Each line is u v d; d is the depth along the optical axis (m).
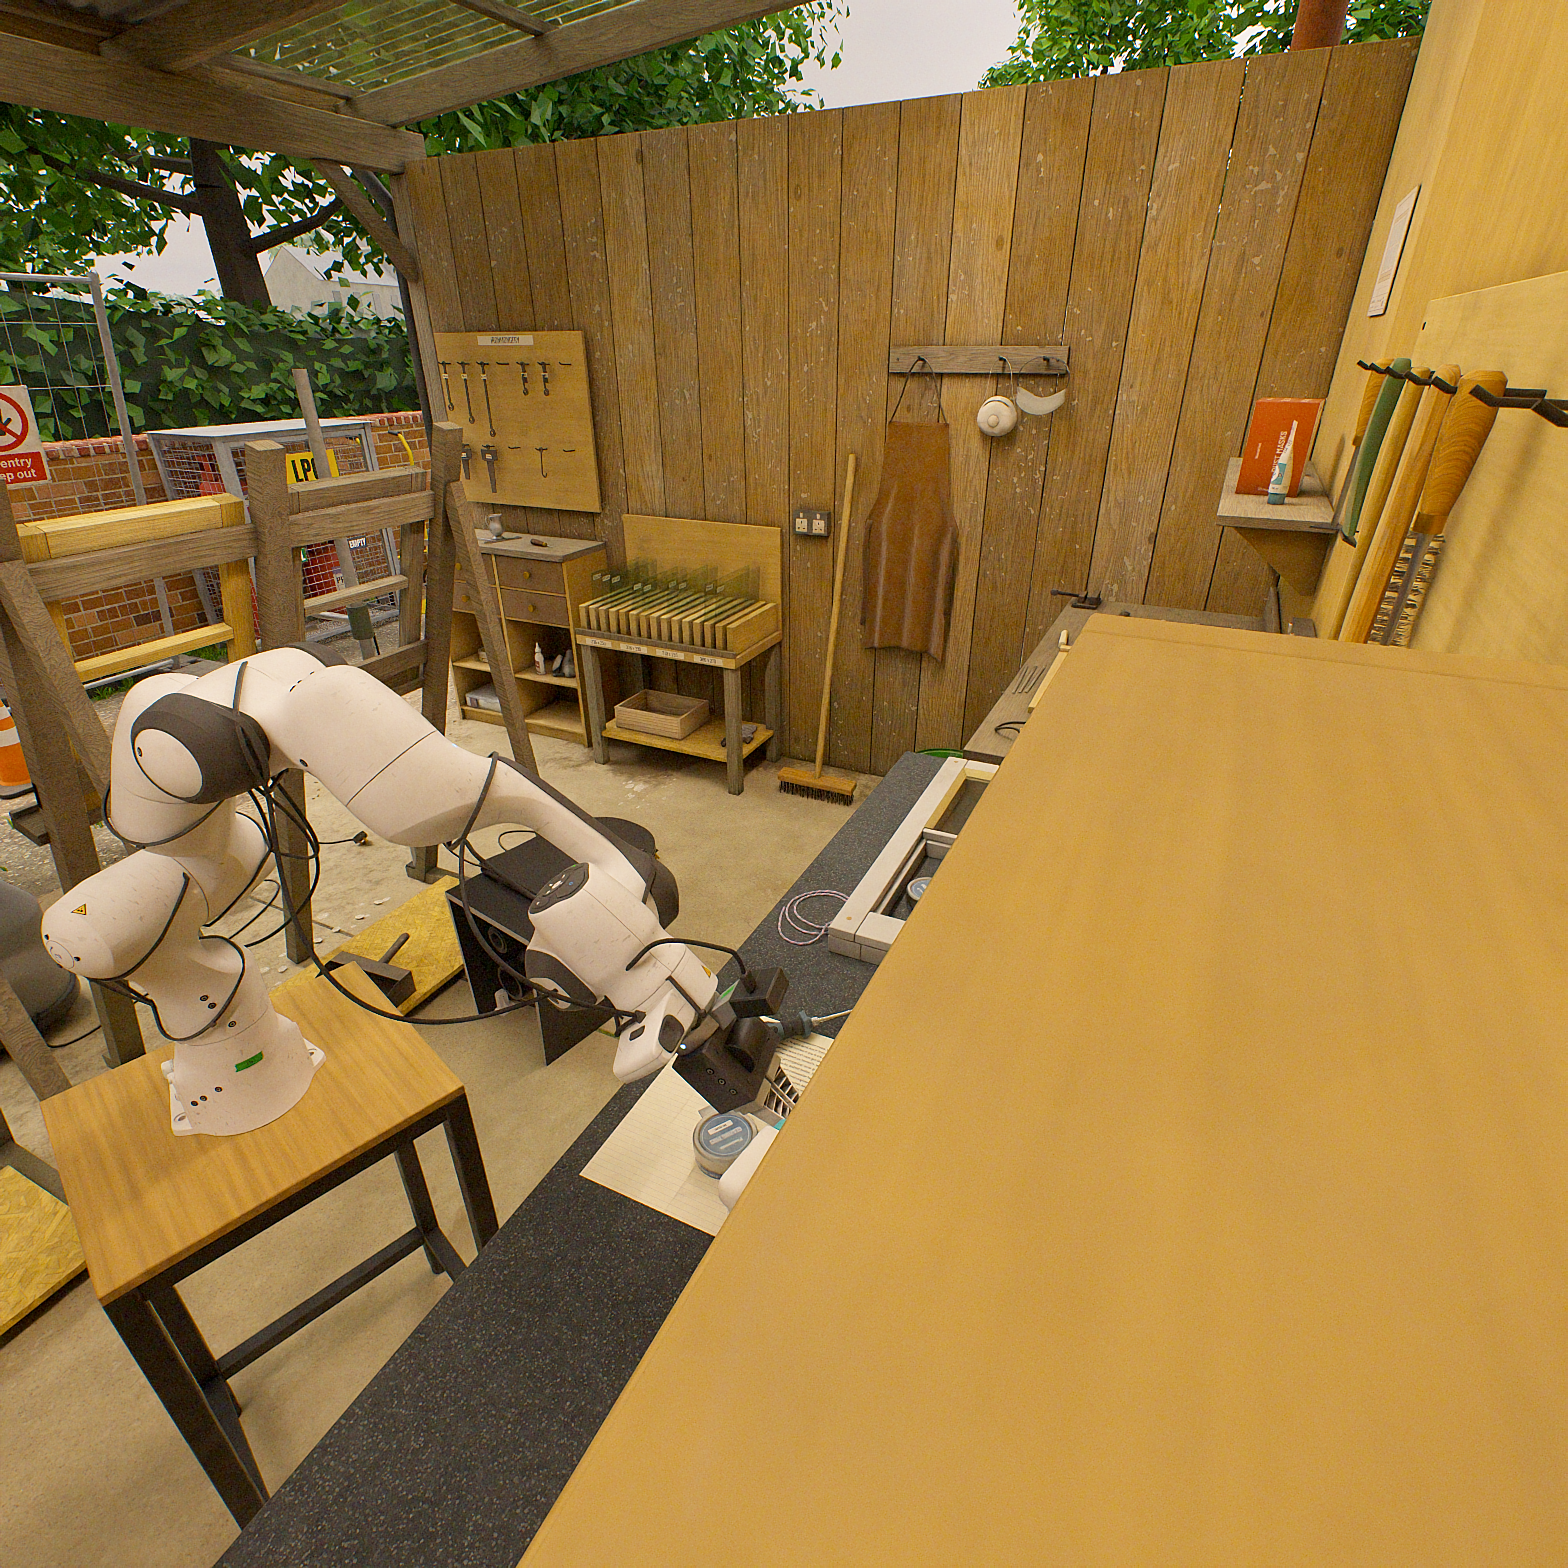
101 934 0.897
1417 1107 0.071
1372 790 0.121
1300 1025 0.080
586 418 3.570
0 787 3.632
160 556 1.677
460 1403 0.708
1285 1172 0.066
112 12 2.687
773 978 0.776
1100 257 2.598
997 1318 0.056
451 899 2.212
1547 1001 0.083
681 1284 0.797
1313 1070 0.075
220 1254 1.000
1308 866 0.104
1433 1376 0.053
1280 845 0.108
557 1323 0.766
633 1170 0.906
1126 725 0.142
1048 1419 0.051
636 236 3.198
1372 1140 0.068
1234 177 2.386
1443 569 0.776
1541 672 0.163
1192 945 0.091
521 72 3.107
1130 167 2.477
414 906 2.774
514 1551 0.621
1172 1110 0.071
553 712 4.201
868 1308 0.057
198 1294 1.708
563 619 3.740
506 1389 0.718
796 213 2.922
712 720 3.880
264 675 0.807
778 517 3.424
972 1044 0.078
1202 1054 0.077
